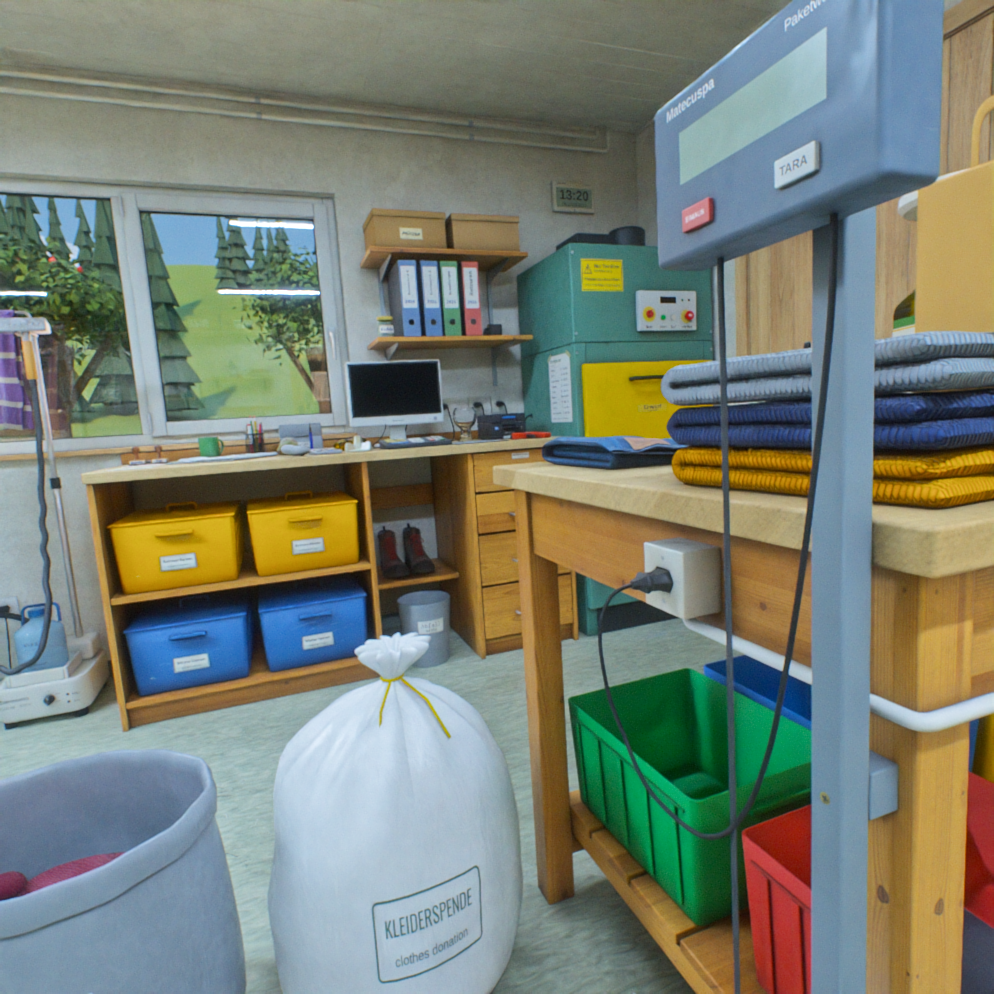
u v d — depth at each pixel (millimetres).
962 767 501
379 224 2641
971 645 490
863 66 324
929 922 506
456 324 2776
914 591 470
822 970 513
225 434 2822
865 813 488
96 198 2584
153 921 866
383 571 2818
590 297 2658
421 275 2701
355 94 2767
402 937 947
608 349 2713
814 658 487
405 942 949
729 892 969
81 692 2304
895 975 521
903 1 313
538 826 1289
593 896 1299
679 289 2810
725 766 1295
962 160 1858
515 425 2864
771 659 598
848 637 462
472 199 3061
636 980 1101
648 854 1052
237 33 2297
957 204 734
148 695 2221
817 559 474
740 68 401
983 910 935
